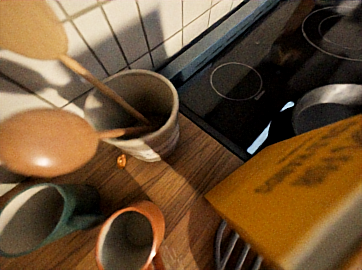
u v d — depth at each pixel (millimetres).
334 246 72
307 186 102
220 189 245
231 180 250
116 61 275
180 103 384
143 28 276
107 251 208
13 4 135
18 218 228
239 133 342
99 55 247
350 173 89
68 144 119
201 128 360
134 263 217
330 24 487
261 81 404
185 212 283
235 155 326
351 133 134
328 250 71
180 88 400
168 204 289
